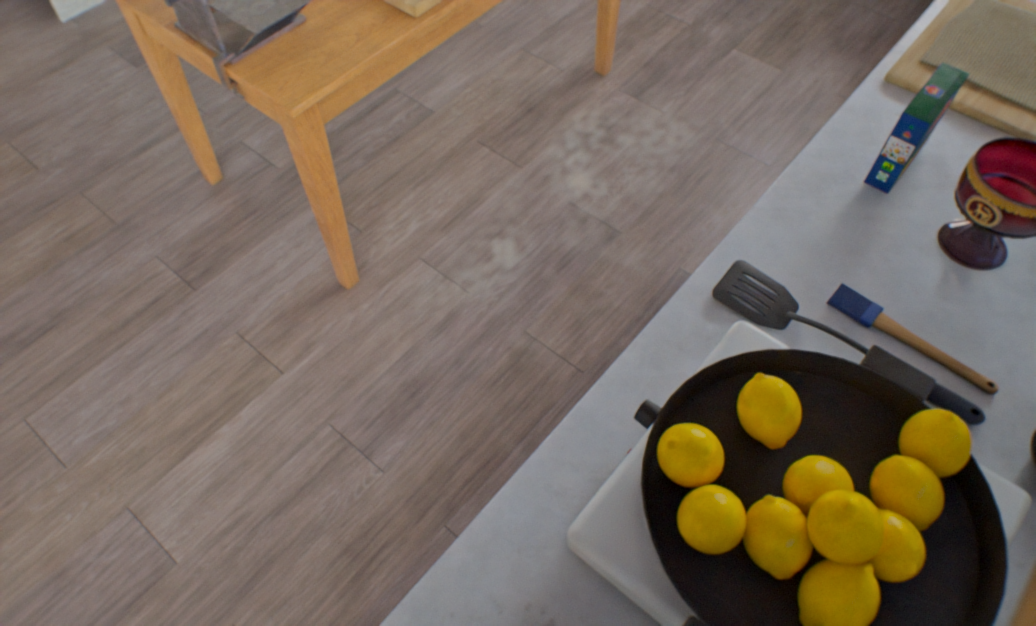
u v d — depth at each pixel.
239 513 1.607
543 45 2.522
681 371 0.877
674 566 0.686
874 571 0.645
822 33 2.531
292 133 1.511
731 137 2.247
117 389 1.789
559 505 0.787
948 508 0.712
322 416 1.737
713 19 2.587
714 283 0.950
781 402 0.711
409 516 1.596
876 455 0.744
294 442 1.701
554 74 2.433
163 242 2.052
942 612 0.658
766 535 0.646
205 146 2.062
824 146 1.089
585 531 0.719
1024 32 1.202
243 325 1.888
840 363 0.777
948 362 0.867
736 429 0.763
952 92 0.958
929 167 1.060
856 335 0.901
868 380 0.772
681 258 1.985
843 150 1.083
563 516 0.780
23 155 2.261
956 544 0.692
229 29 1.559
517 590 0.739
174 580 1.529
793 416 0.713
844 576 0.619
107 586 1.525
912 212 1.012
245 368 1.816
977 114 1.106
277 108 1.479
